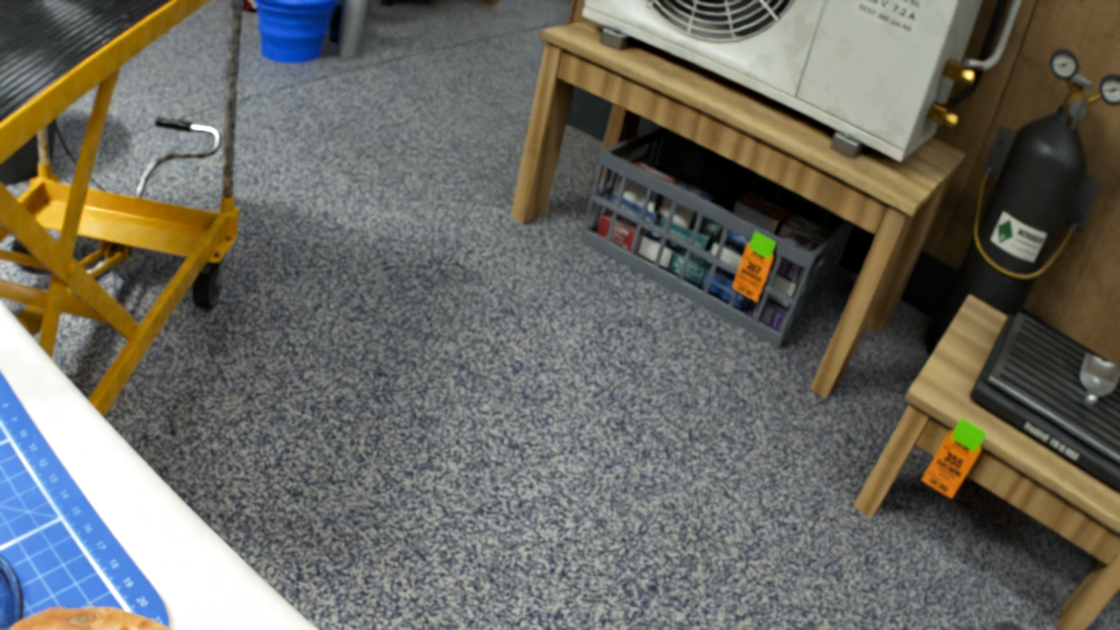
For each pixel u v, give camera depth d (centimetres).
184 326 154.9
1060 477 124.5
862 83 153.7
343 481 134.3
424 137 231.4
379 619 116.0
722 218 180.7
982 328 156.2
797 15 156.1
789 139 159.0
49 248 97.0
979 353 148.8
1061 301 186.8
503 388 158.6
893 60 148.3
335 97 242.2
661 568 132.4
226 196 157.4
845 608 131.5
